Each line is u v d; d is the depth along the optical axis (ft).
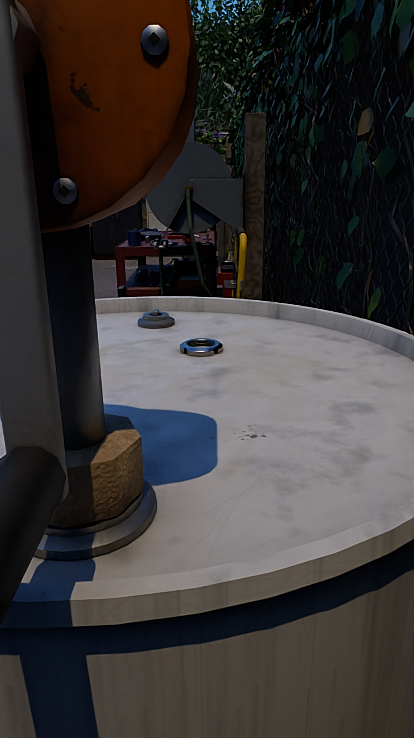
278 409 1.378
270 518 0.941
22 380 0.663
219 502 0.988
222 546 0.871
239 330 2.102
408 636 1.017
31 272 0.620
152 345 1.917
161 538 0.892
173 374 1.625
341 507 0.971
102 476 0.841
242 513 0.956
